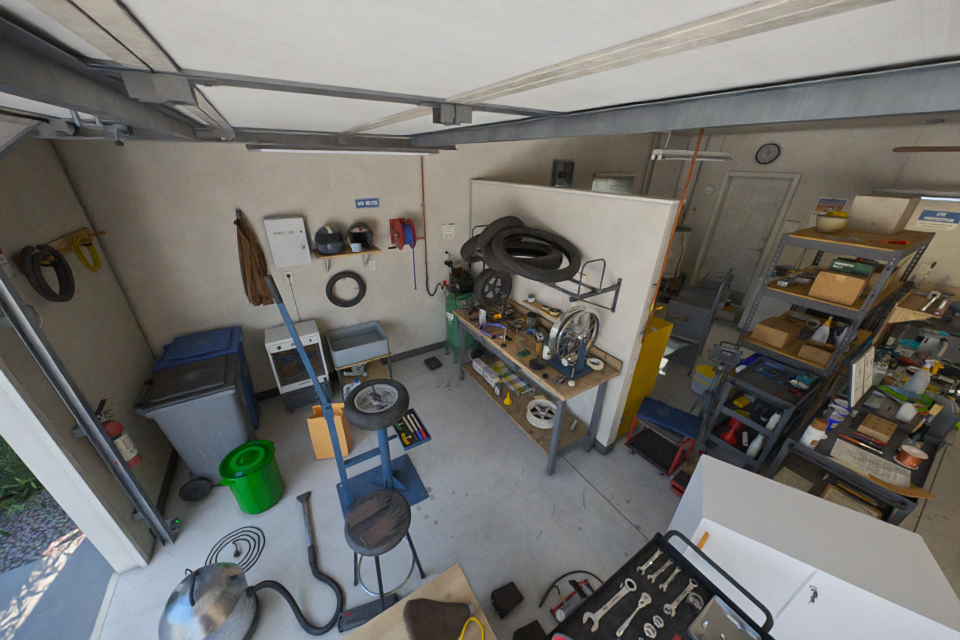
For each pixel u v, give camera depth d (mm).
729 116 603
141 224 2396
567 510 2343
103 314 2151
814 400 2575
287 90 608
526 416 2931
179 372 2263
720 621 1171
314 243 3065
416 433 2334
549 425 2813
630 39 357
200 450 2254
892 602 1170
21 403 1403
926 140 3549
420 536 2161
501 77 527
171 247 2534
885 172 3827
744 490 1573
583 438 2707
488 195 3442
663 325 2616
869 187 3952
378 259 3449
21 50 367
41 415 1477
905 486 1607
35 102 836
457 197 3659
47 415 1507
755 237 5029
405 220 3444
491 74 510
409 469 2623
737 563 1473
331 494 2421
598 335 2440
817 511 1481
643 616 1184
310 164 2813
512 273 2377
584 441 2700
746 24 299
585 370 2415
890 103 450
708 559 1316
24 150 1777
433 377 3760
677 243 5533
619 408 2601
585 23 317
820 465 1699
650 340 2543
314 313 3308
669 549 1378
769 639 1105
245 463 2171
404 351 4067
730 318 5191
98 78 521
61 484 1607
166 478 2427
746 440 2641
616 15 299
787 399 2304
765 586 1440
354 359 3217
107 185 2233
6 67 336
